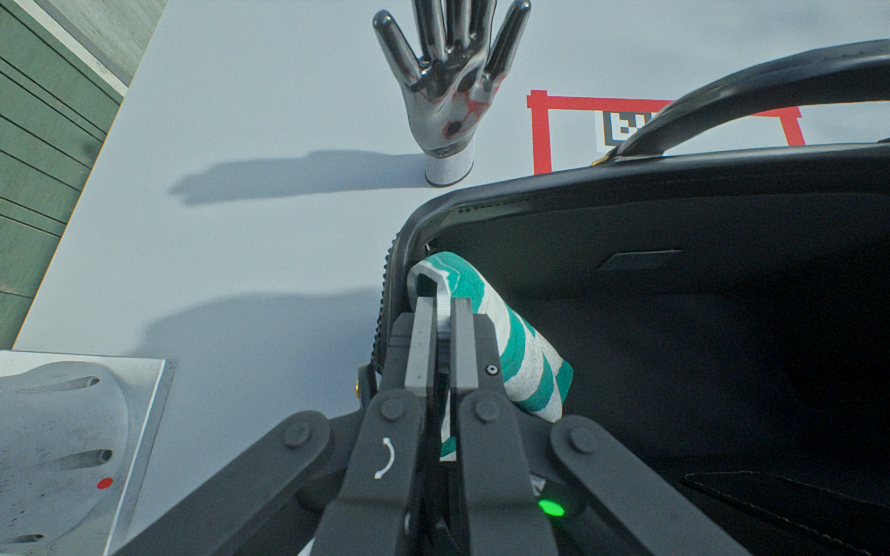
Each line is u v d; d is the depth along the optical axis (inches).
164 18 19.21
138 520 11.56
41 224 41.00
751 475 7.06
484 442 2.42
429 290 6.31
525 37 18.65
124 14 50.60
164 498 11.76
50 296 14.07
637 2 19.49
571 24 18.95
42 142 40.70
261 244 14.78
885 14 19.11
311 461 2.33
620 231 8.13
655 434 12.12
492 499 2.09
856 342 10.61
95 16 46.60
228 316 13.78
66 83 42.89
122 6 50.24
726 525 6.61
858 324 10.47
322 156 16.22
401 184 15.72
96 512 11.03
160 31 18.89
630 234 8.38
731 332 13.25
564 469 2.32
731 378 12.70
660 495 2.11
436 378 3.66
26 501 9.39
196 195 15.57
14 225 38.47
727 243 9.17
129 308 13.90
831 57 3.20
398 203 15.40
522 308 13.57
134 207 15.38
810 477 9.08
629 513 2.03
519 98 17.30
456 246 7.93
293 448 2.39
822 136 16.49
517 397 7.28
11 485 8.96
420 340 3.37
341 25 18.99
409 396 2.76
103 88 46.97
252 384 12.95
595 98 17.26
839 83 3.30
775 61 3.42
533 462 2.48
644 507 2.06
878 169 5.88
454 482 10.13
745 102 3.65
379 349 6.41
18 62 38.12
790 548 5.59
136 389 12.23
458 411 2.85
